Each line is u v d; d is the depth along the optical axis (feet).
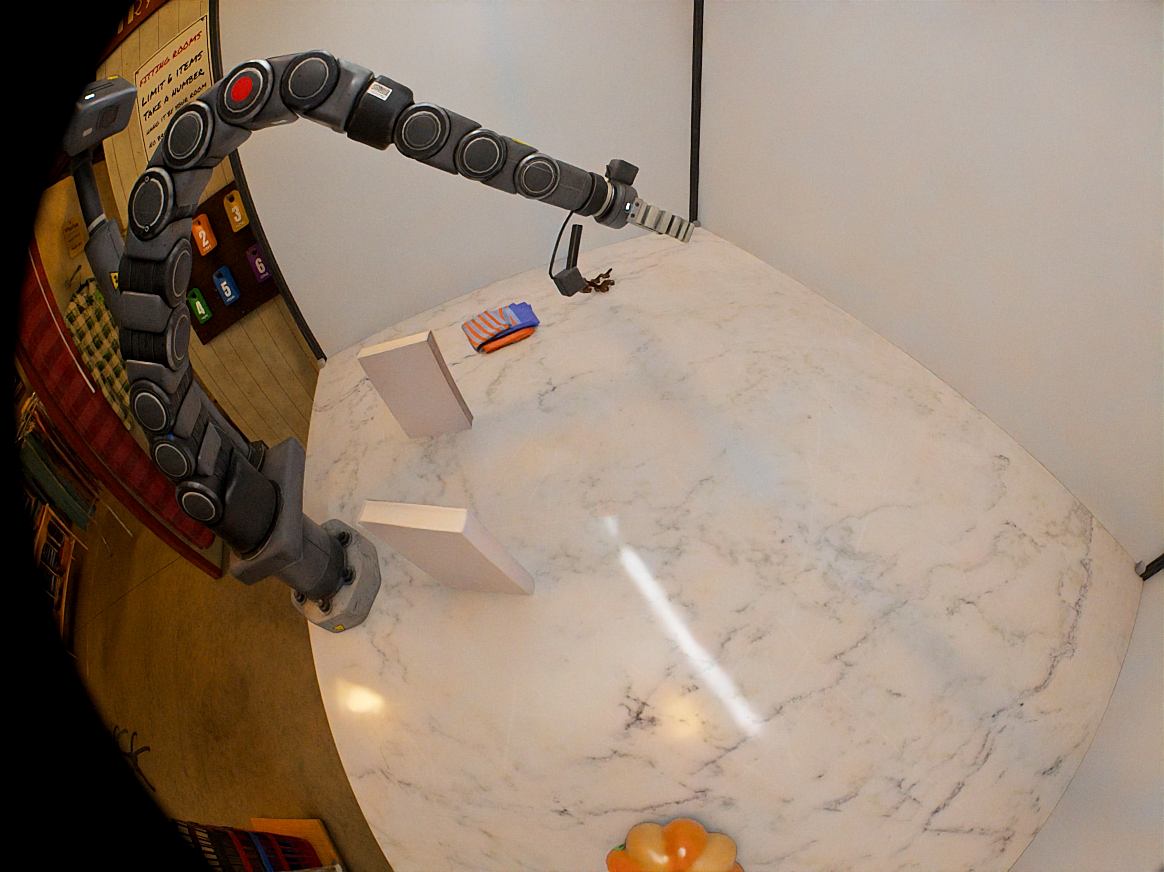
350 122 0.535
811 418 2.034
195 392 0.508
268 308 2.198
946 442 1.909
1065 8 0.554
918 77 1.467
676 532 1.572
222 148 0.305
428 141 0.689
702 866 0.504
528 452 1.835
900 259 2.201
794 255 2.987
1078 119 0.876
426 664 1.050
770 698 1.083
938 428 1.983
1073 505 1.529
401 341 1.488
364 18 1.077
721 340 2.488
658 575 1.434
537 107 2.323
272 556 0.726
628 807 0.774
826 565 1.458
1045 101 0.973
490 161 0.826
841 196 2.357
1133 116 0.608
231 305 1.835
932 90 1.451
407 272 2.492
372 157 1.793
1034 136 1.129
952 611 1.249
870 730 0.951
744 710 1.054
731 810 0.773
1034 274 1.476
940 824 0.583
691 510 1.648
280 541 0.756
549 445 1.872
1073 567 1.264
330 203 1.761
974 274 1.802
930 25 1.203
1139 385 1.079
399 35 1.336
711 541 1.545
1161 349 0.918
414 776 0.690
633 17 2.161
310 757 1.477
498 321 2.485
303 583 0.895
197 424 0.514
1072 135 0.950
